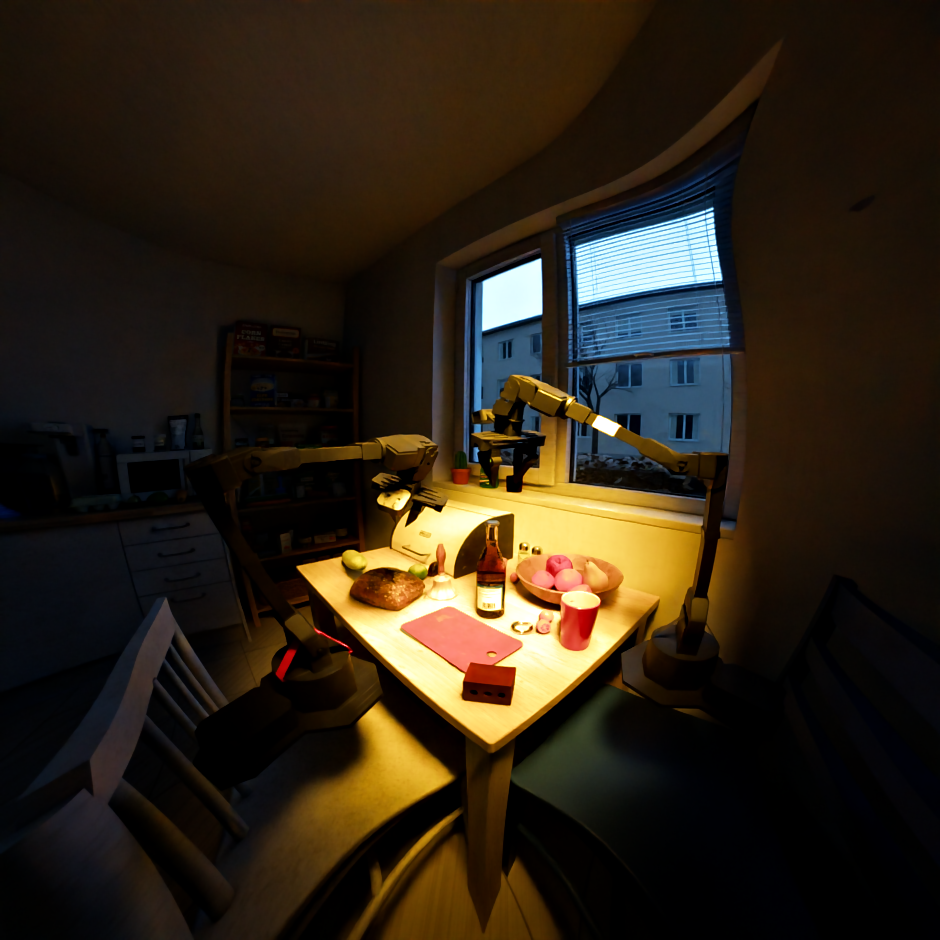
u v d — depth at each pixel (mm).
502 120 775
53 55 801
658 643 506
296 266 1682
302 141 838
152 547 1157
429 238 1372
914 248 425
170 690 1047
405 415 1647
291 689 398
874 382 455
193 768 344
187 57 737
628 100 671
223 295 1536
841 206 464
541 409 519
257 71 728
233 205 1065
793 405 573
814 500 563
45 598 935
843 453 507
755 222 535
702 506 857
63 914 227
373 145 849
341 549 2378
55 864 217
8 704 979
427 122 783
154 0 693
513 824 541
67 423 1099
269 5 660
